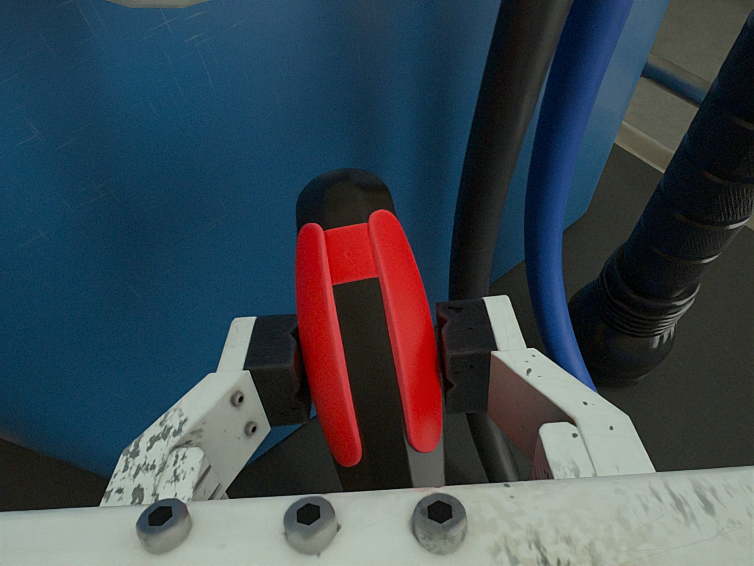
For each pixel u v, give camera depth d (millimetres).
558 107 139
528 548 55
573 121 141
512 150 127
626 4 113
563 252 331
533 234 182
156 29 101
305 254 98
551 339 216
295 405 100
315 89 134
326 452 279
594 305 255
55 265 122
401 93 155
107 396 166
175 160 123
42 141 101
